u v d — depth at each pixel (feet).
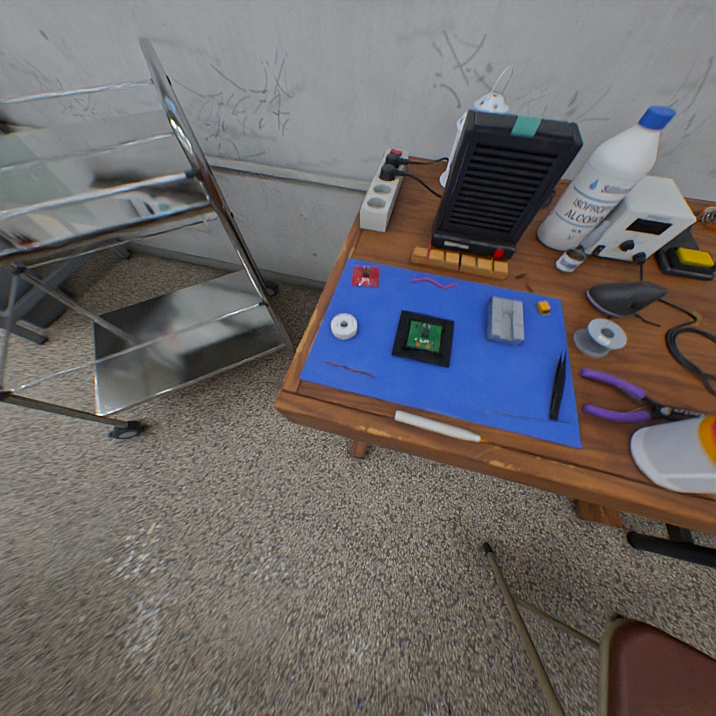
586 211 1.413
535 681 2.344
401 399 1.150
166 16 1.974
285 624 2.490
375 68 1.941
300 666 2.360
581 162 2.126
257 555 2.739
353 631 2.477
